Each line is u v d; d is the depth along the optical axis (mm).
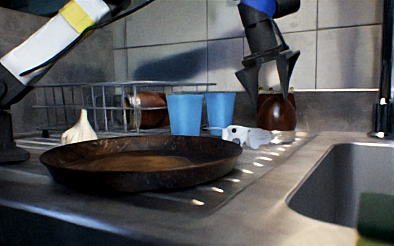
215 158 501
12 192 334
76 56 955
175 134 620
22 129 819
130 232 234
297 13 815
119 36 1094
